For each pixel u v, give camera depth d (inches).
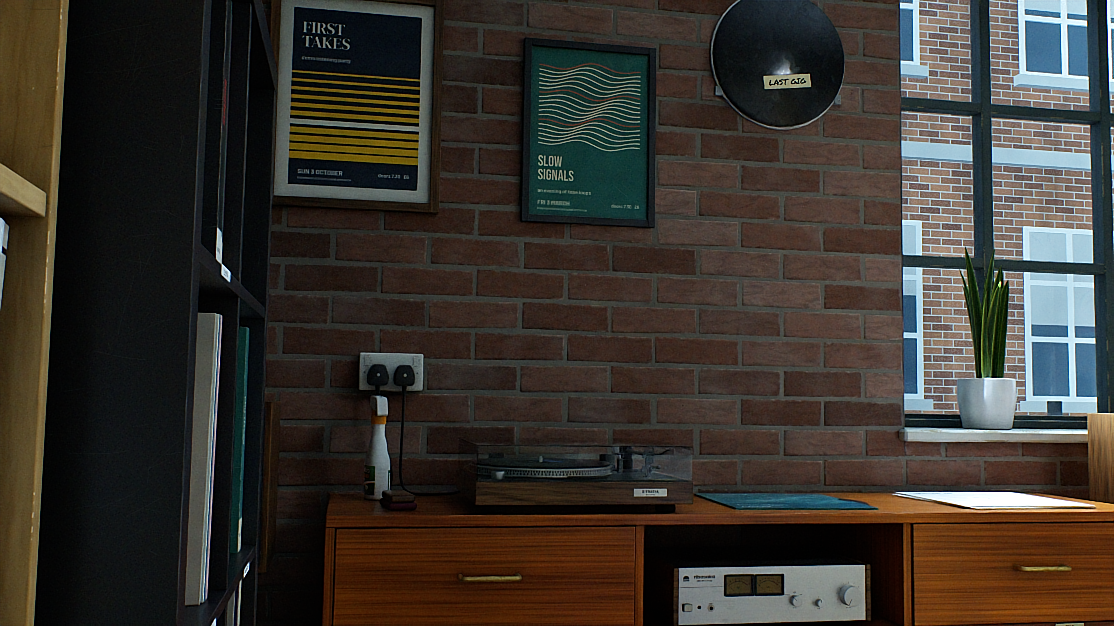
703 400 100.38
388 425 94.38
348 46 95.66
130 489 31.60
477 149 97.96
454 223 96.89
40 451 28.85
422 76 96.82
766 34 103.61
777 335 102.40
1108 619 86.90
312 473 92.62
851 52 106.29
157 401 31.95
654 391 99.47
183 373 32.16
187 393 32.18
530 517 77.96
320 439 93.02
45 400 29.16
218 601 43.41
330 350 93.82
